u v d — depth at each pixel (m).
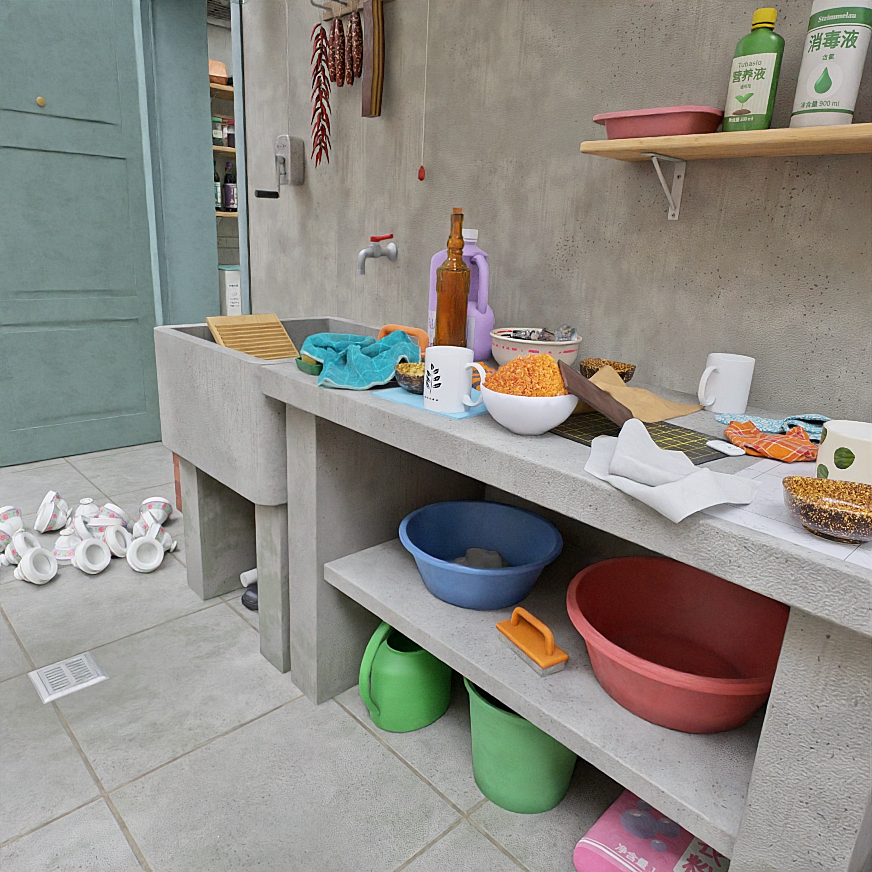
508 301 1.646
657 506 0.744
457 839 1.247
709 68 1.213
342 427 1.416
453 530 1.531
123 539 2.249
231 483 1.585
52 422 2.999
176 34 2.975
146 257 3.081
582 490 0.842
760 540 0.690
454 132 1.680
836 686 0.707
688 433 1.050
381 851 1.216
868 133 0.917
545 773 1.268
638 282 1.386
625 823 1.205
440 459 1.028
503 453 0.930
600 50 1.360
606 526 0.825
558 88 1.445
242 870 1.166
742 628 1.184
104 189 2.898
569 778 1.331
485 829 1.272
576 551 1.594
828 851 0.743
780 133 0.995
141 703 1.552
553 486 0.875
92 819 1.249
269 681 1.648
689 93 1.246
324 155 2.082
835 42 0.964
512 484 0.928
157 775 1.355
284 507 1.550
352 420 1.180
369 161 1.933
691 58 1.233
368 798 1.327
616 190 1.387
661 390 1.353
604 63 1.358
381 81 1.795
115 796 1.301
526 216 1.563
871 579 0.621
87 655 1.702
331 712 1.555
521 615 1.195
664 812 0.920
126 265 3.037
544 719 1.059
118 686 1.603
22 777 1.333
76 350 2.986
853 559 0.654
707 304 1.289
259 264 2.478
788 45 1.116
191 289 3.308
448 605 1.336
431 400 1.092
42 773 1.345
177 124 3.072
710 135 1.069
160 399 1.820
